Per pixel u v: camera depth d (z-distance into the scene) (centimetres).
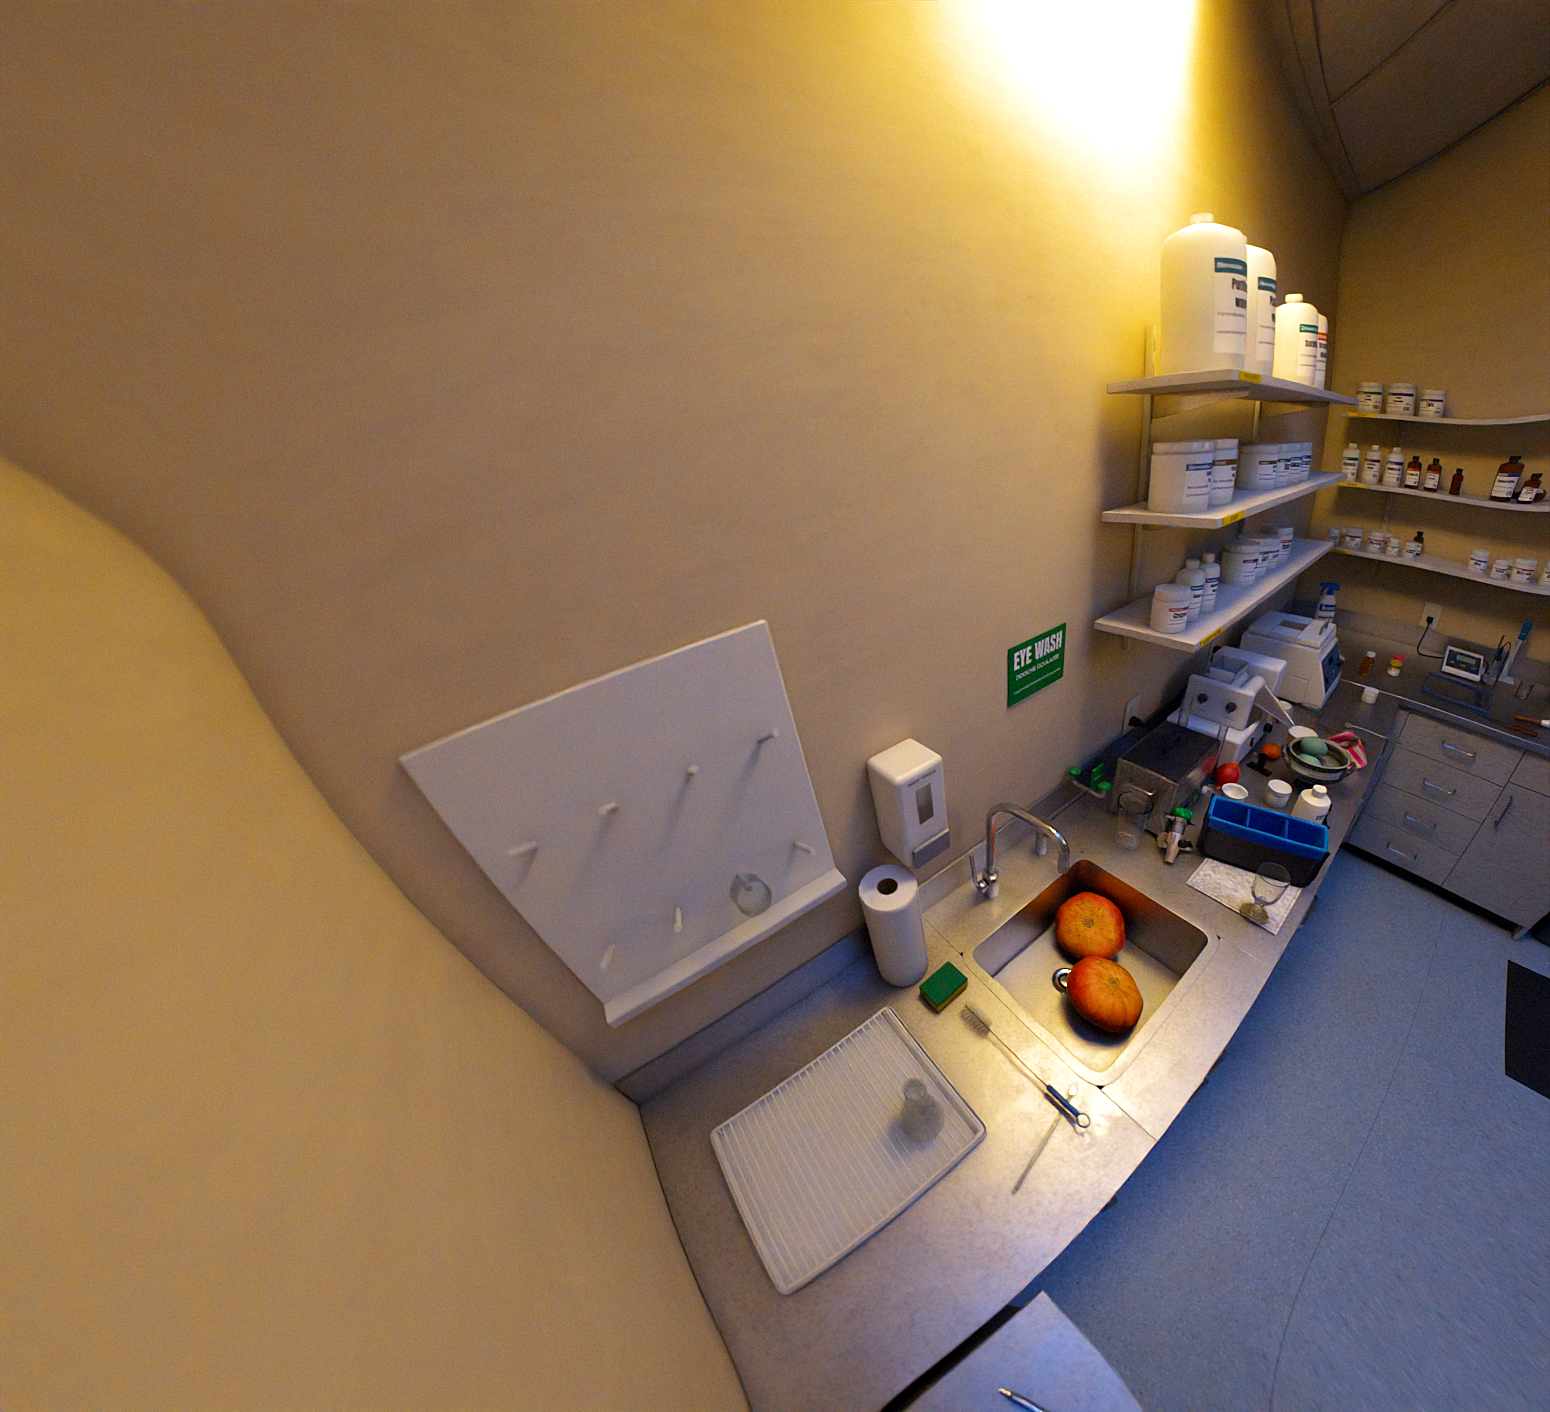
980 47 44.4
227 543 27.7
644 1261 48.3
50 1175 14.7
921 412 64.1
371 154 24.6
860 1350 46.4
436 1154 30.1
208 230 22.7
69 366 22.1
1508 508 118.6
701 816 66.7
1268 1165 107.4
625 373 43.1
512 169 29.2
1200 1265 90.9
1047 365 73.7
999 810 95.3
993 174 54.4
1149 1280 91.6
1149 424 93.2
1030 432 77.2
